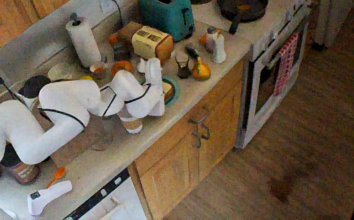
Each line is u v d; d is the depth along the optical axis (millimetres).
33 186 1087
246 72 1299
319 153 1471
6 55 1321
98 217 1172
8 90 1289
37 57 1409
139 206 1329
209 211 1580
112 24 1523
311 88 1782
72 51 1471
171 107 1096
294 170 1491
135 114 888
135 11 1564
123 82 877
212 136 1406
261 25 1191
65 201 995
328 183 1328
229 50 1171
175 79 1182
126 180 1144
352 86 1615
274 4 1246
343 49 1839
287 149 1599
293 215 1327
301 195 1375
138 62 1335
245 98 1433
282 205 1397
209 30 1142
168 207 1539
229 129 1520
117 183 1110
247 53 1219
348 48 1820
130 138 1074
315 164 1443
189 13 1256
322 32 1795
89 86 792
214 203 1599
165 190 1392
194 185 1592
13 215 1017
